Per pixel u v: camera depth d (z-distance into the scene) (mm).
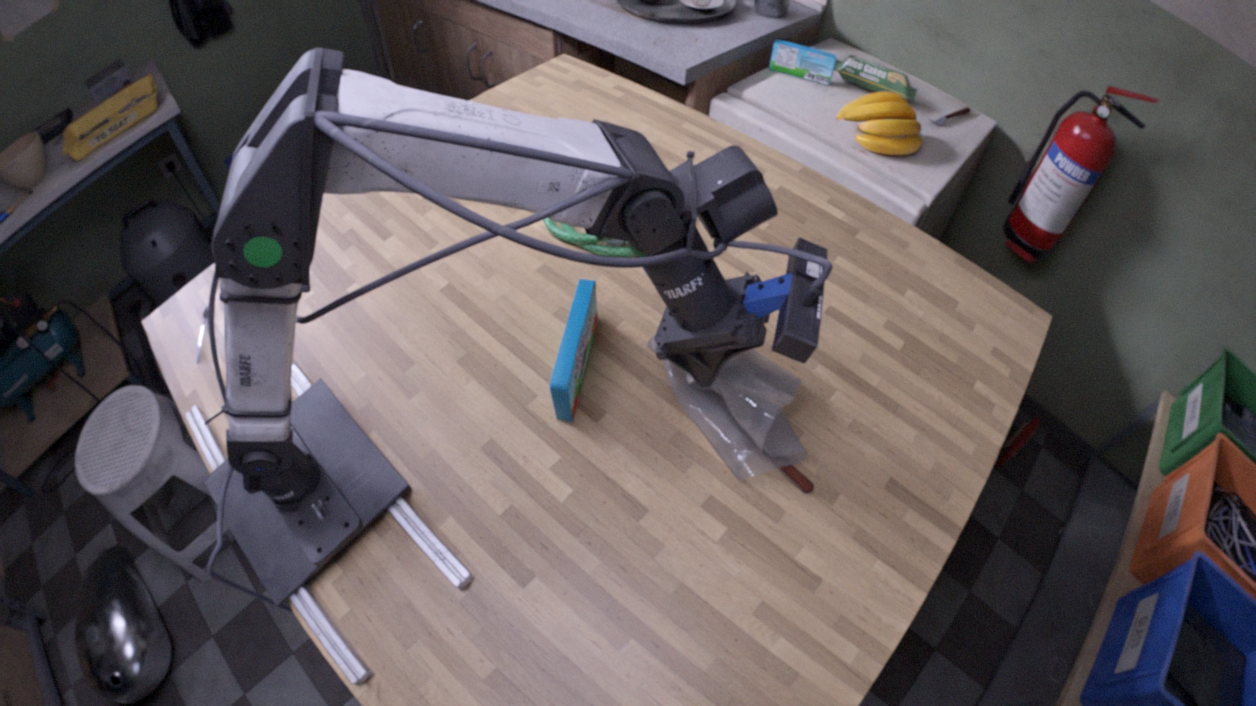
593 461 618
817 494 600
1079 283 1323
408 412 644
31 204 1005
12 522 1294
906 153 1076
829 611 527
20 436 1368
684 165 447
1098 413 1481
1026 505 1520
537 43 1485
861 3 1313
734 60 1247
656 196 383
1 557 1210
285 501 521
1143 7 804
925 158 1095
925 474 613
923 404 666
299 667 1212
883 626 516
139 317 1821
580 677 488
